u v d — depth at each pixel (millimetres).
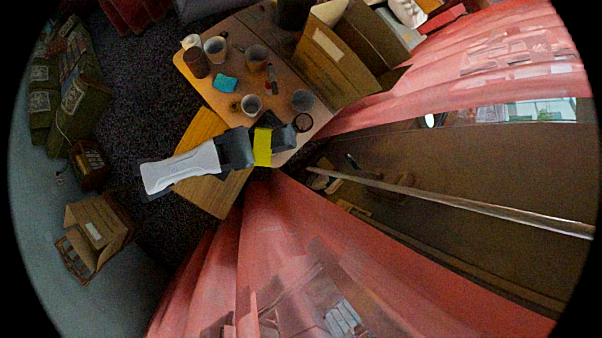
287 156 736
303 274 521
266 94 685
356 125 735
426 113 381
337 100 709
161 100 1094
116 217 653
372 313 261
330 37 417
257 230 466
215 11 864
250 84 660
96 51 586
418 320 111
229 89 612
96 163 750
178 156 254
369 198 570
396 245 180
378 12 644
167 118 1135
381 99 800
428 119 659
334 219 351
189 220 1259
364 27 521
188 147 638
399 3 533
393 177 480
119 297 435
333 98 718
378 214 480
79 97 389
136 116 1015
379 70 666
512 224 137
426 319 103
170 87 1109
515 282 64
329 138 1601
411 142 613
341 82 591
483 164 277
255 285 248
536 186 110
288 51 647
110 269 531
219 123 673
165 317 333
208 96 611
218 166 273
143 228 1094
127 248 855
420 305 120
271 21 649
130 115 987
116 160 963
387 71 634
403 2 519
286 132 322
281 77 697
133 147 1033
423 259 137
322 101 766
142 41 887
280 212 662
